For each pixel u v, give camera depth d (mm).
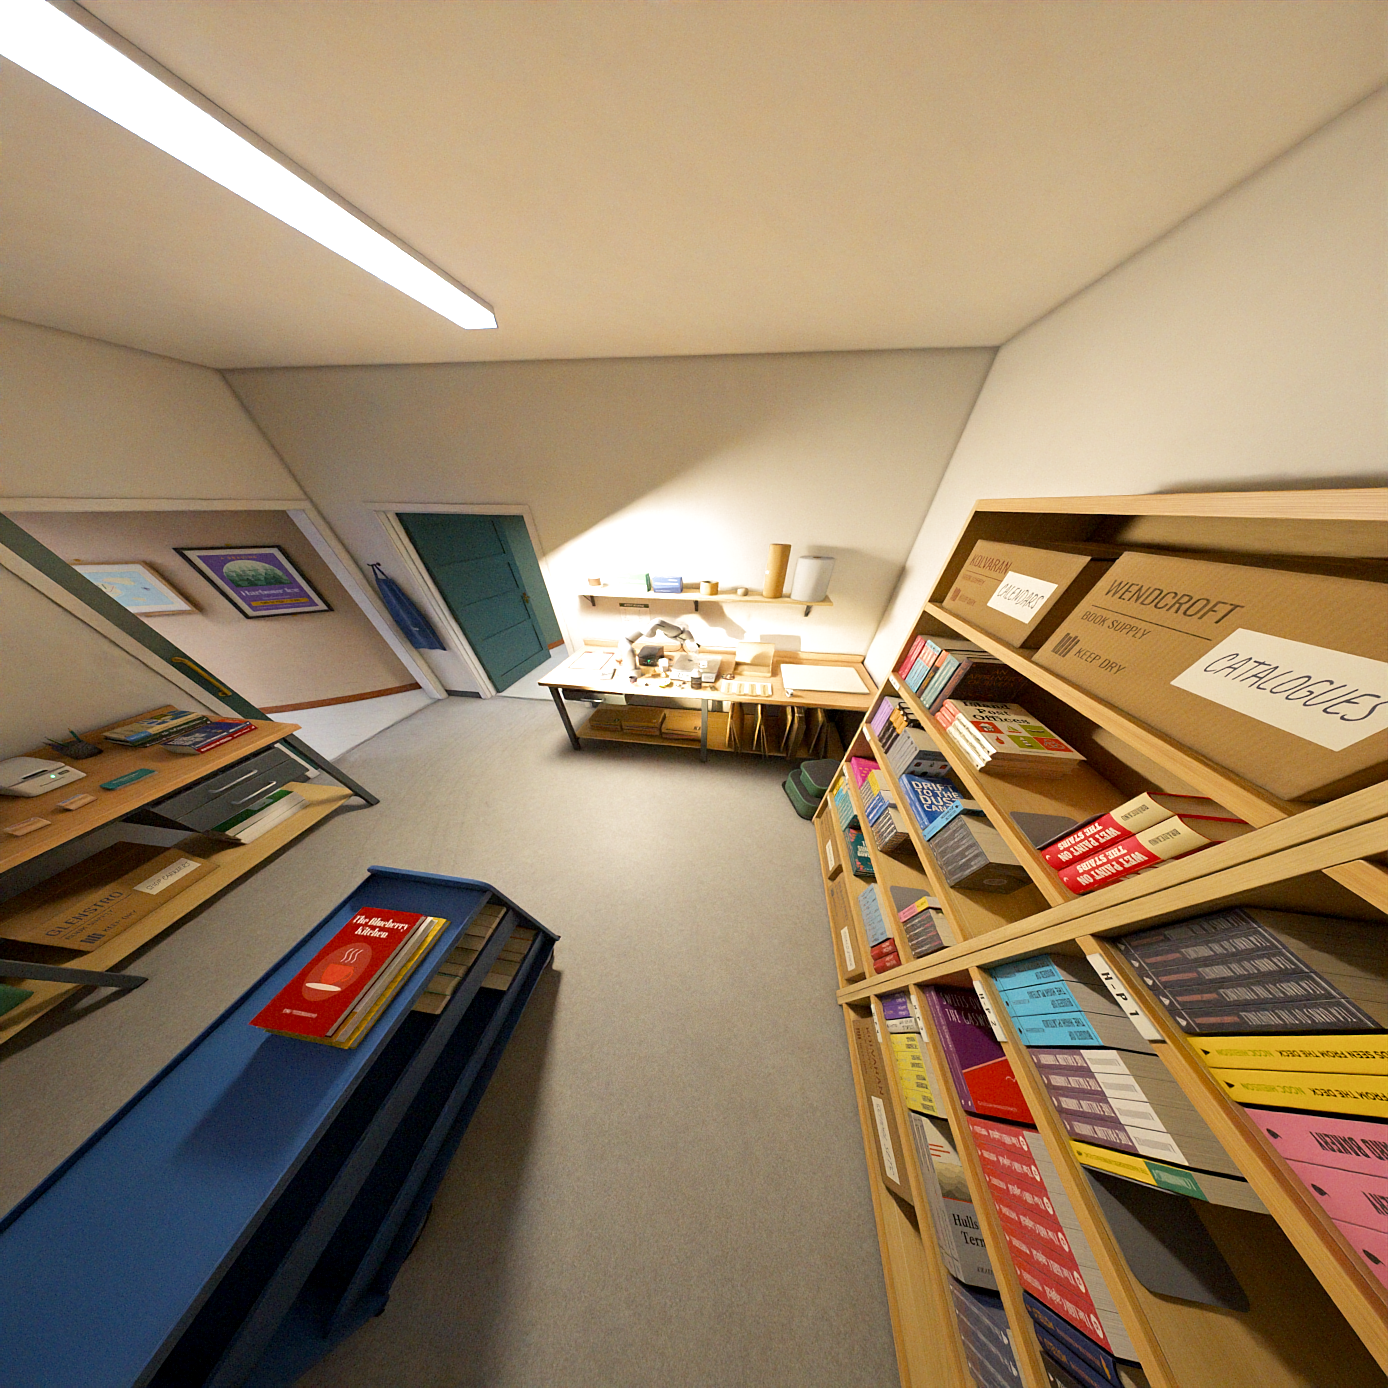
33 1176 963
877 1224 882
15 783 1211
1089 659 538
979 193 701
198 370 1685
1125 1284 396
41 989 1226
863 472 1696
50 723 1433
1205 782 378
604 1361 766
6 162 670
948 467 1631
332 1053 671
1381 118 513
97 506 1467
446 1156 934
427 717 3021
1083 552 621
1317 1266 277
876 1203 901
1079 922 489
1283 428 572
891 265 913
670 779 2386
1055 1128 495
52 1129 1034
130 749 1493
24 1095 1092
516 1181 967
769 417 1596
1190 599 423
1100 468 880
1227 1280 398
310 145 627
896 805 1160
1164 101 538
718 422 1633
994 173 658
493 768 2458
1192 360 712
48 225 825
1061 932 512
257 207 764
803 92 535
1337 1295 267
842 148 617
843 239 827
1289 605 346
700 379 1536
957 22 455
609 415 1668
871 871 1355
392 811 2106
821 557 1912
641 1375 754
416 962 800
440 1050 894
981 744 757
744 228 799
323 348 1479
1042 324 1145
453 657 2989
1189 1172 367
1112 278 914
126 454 1525
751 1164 998
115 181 706
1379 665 294
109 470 1491
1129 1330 383
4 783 1193
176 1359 565
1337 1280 268
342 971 729
